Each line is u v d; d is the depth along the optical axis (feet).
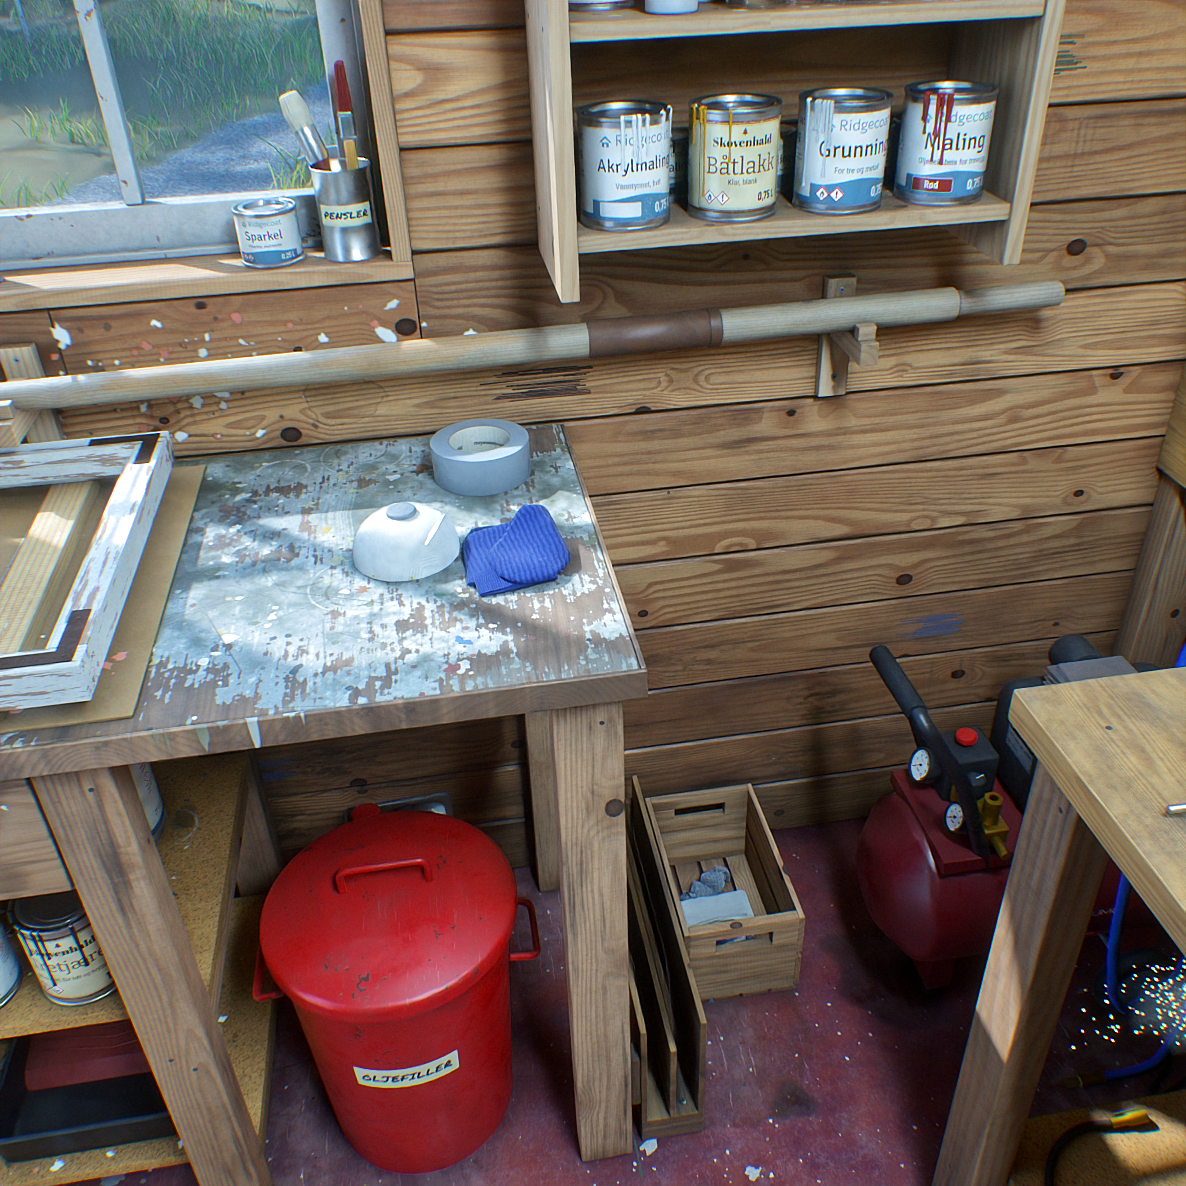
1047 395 5.427
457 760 6.061
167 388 4.373
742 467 5.364
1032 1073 3.938
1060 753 3.112
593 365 4.958
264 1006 5.466
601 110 4.002
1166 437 5.649
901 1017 5.675
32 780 3.440
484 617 3.749
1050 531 5.881
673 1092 4.994
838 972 5.916
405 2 4.073
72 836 3.583
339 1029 4.426
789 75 4.428
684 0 3.649
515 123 4.357
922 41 4.442
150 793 4.950
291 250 4.526
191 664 3.576
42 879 3.659
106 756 3.312
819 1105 5.288
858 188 4.034
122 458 4.476
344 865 4.752
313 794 6.031
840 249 4.855
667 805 6.271
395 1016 4.273
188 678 3.513
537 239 4.618
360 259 4.564
